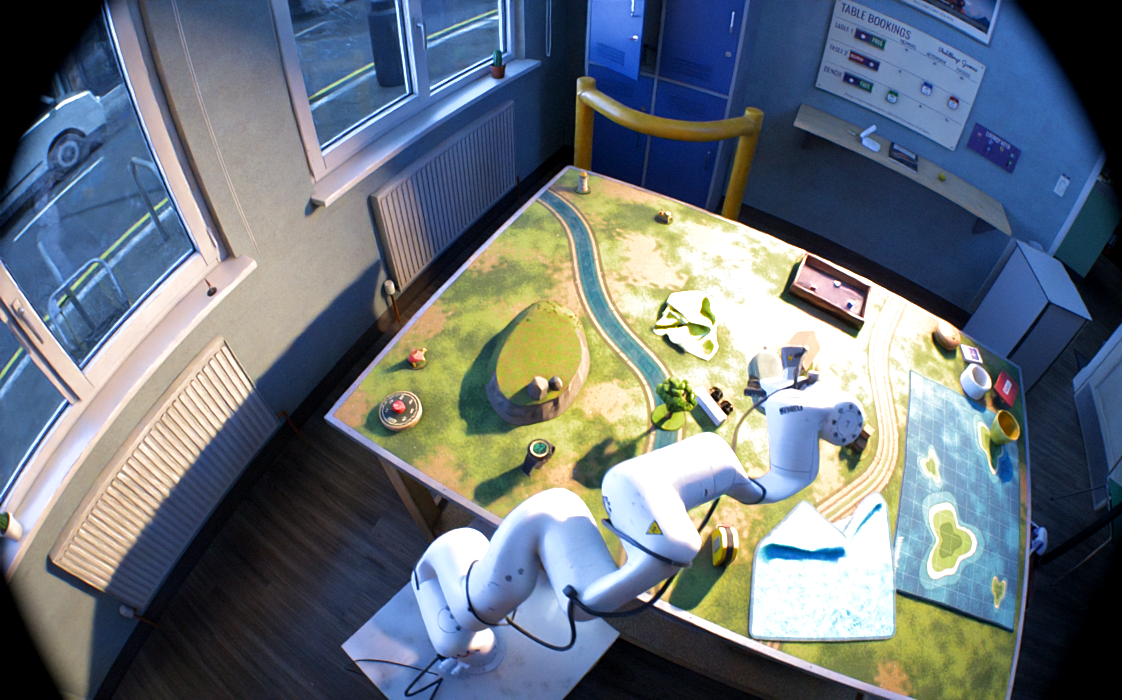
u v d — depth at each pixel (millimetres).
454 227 2612
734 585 950
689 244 1551
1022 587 869
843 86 2160
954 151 2028
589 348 1298
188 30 929
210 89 1114
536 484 1082
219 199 1348
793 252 1557
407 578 1808
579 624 1045
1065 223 1777
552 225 1587
